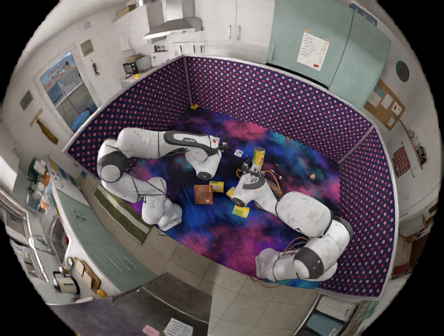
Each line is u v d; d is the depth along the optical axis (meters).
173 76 1.111
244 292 1.069
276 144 1.273
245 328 0.744
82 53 0.953
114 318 0.175
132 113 0.896
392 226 0.234
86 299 0.239
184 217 0.920
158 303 0.520
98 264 0.567
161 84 1.031
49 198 0.676
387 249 0.191
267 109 1.196
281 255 0.520
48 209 0.607
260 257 0.720
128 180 0.486
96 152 0.706
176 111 1.408
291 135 1.280
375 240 0.327
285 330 0.617
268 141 1.292
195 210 0.950
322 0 0.251
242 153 1.214
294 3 0.404
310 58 0.720
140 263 1.109
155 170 1.121
